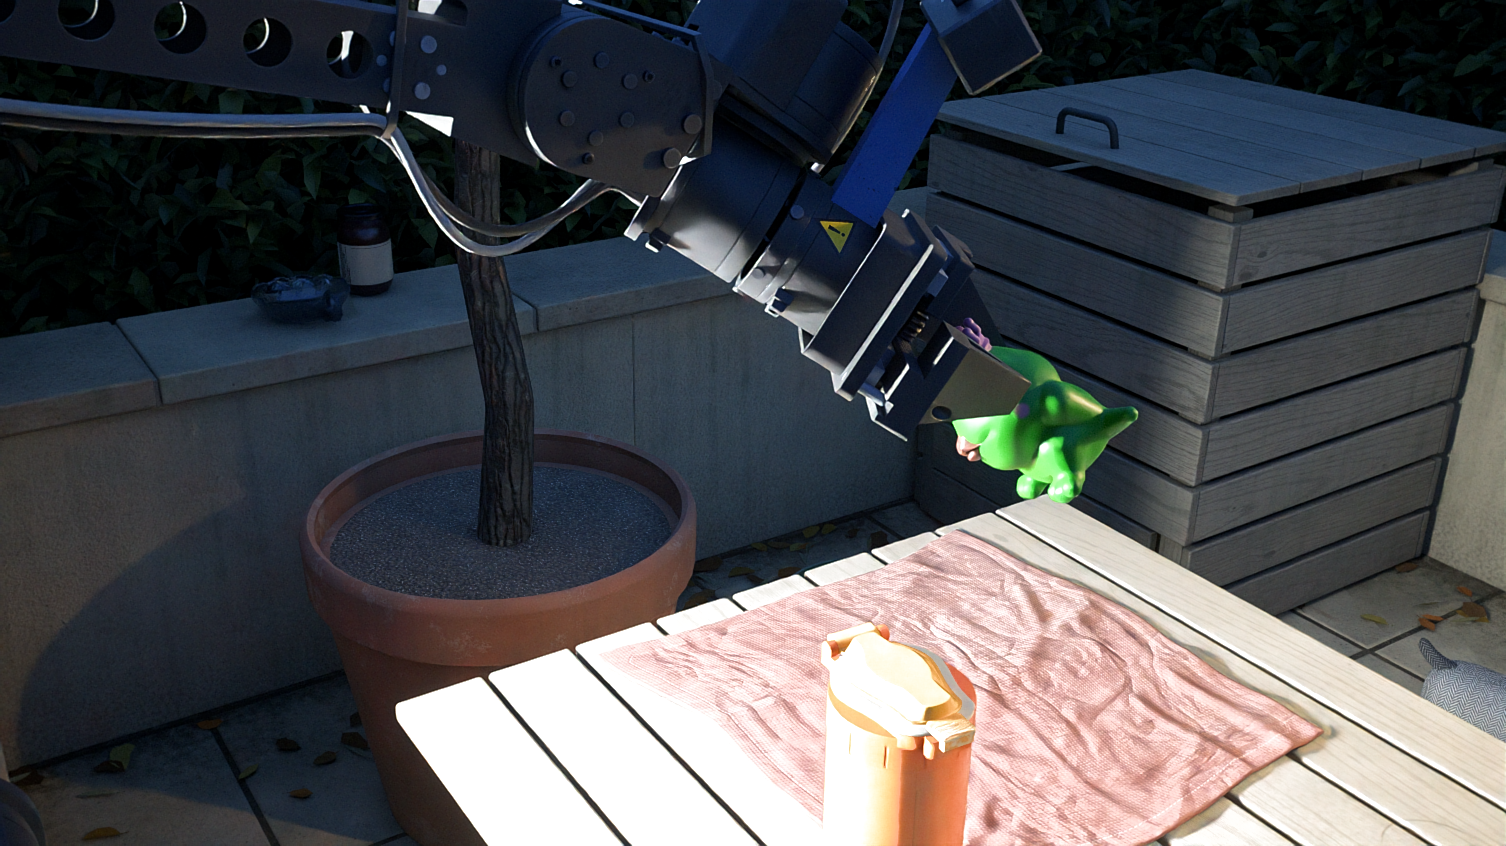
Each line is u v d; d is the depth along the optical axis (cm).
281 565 217.6
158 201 231.8
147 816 197.6
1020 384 60.1
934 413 59.0
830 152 60.7
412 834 192.2
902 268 58.1
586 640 171.1
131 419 197.9
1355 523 250.6
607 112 53.7
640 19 56.6
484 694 99.7
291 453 212.3
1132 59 342.0
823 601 111.4
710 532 262.2
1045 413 61.3
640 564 174.1
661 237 60.0
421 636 167.2
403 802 189.1
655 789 90.7
